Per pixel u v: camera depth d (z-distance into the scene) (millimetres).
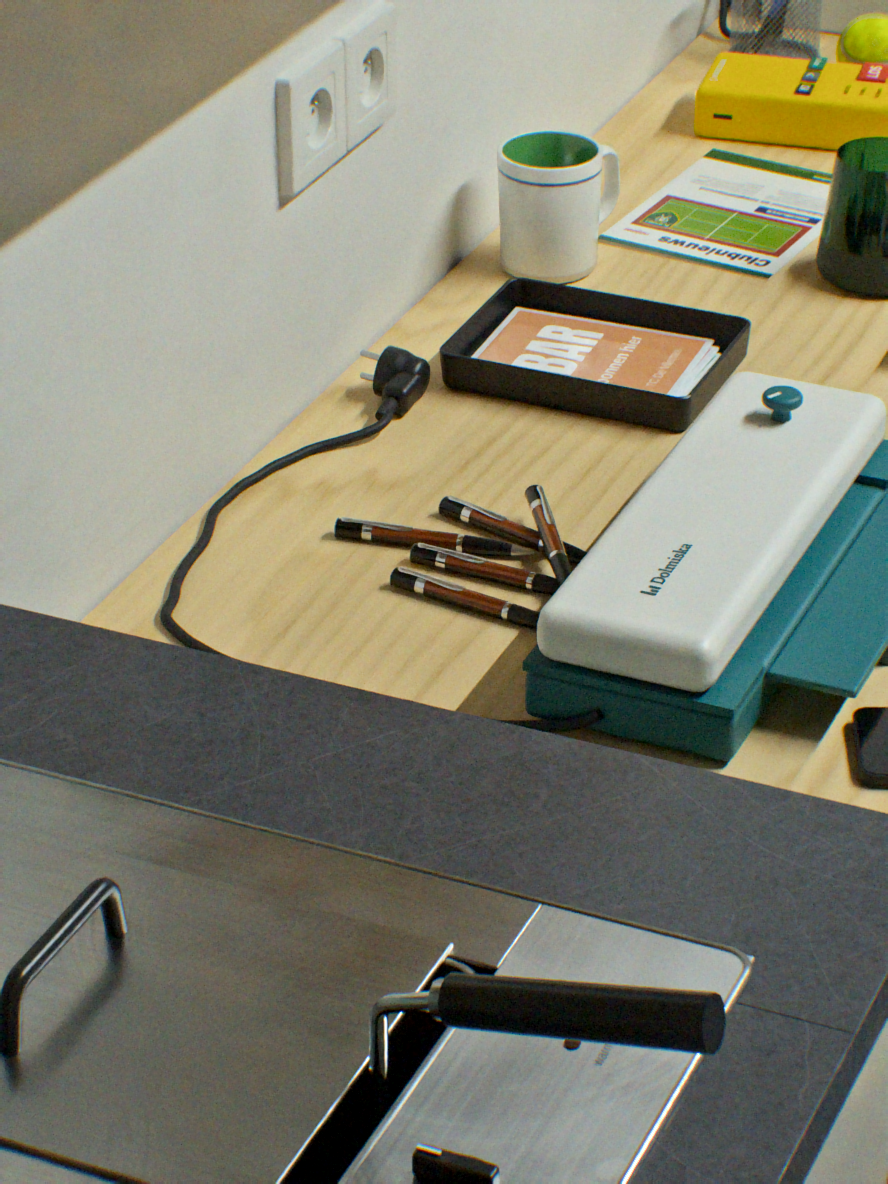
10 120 1719
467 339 2212
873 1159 1485
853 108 2530
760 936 1347
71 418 1855
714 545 1831
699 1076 1265
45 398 1820
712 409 1985
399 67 2199
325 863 1391
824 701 1826
